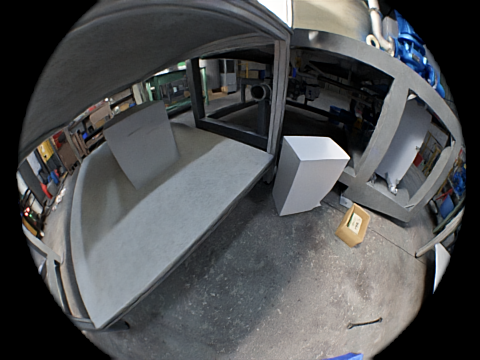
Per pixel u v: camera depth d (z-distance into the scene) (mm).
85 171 605
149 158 481
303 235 561
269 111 1925
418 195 265
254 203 715
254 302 351
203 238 390
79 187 464
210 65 2116
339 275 374
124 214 382
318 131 1435
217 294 377
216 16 122
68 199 586
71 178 872
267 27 187
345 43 230
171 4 51
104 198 427
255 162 601
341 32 264
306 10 234
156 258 286
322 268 423
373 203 544
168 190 483
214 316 299
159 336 158
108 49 98
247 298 366
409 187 665
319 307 285
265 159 617
